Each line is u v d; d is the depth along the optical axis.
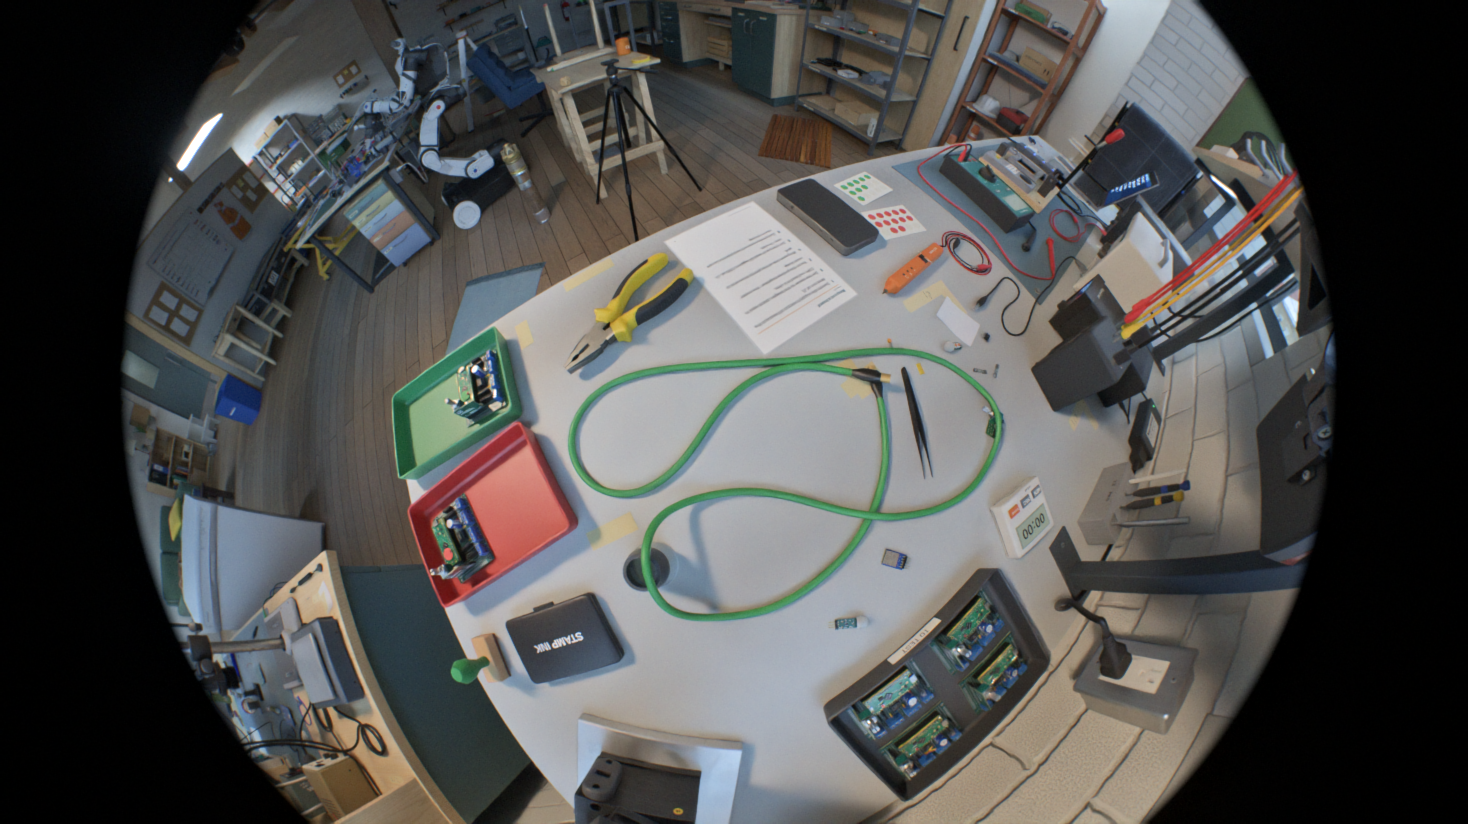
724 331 0.350
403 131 1.257
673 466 0.290
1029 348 0.346
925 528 0.270
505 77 1.667
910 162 0.497
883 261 0.392
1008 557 0.246
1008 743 0.142
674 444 0.305
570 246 1.607
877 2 1.249
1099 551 0.234
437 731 0.278
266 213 1.335
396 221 1.365
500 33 2.636
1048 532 0.255
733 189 1.762
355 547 0.948
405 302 1.527
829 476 0.292
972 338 0.348
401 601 0.437
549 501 0.279
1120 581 0.156
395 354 1.379
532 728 0.186
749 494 0.281
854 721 0.194
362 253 1.821
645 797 0.129
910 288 0.376
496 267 1.579
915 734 0.174
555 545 0.266
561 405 0.319
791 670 0.224
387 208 1.255
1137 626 0.127
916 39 1.289
